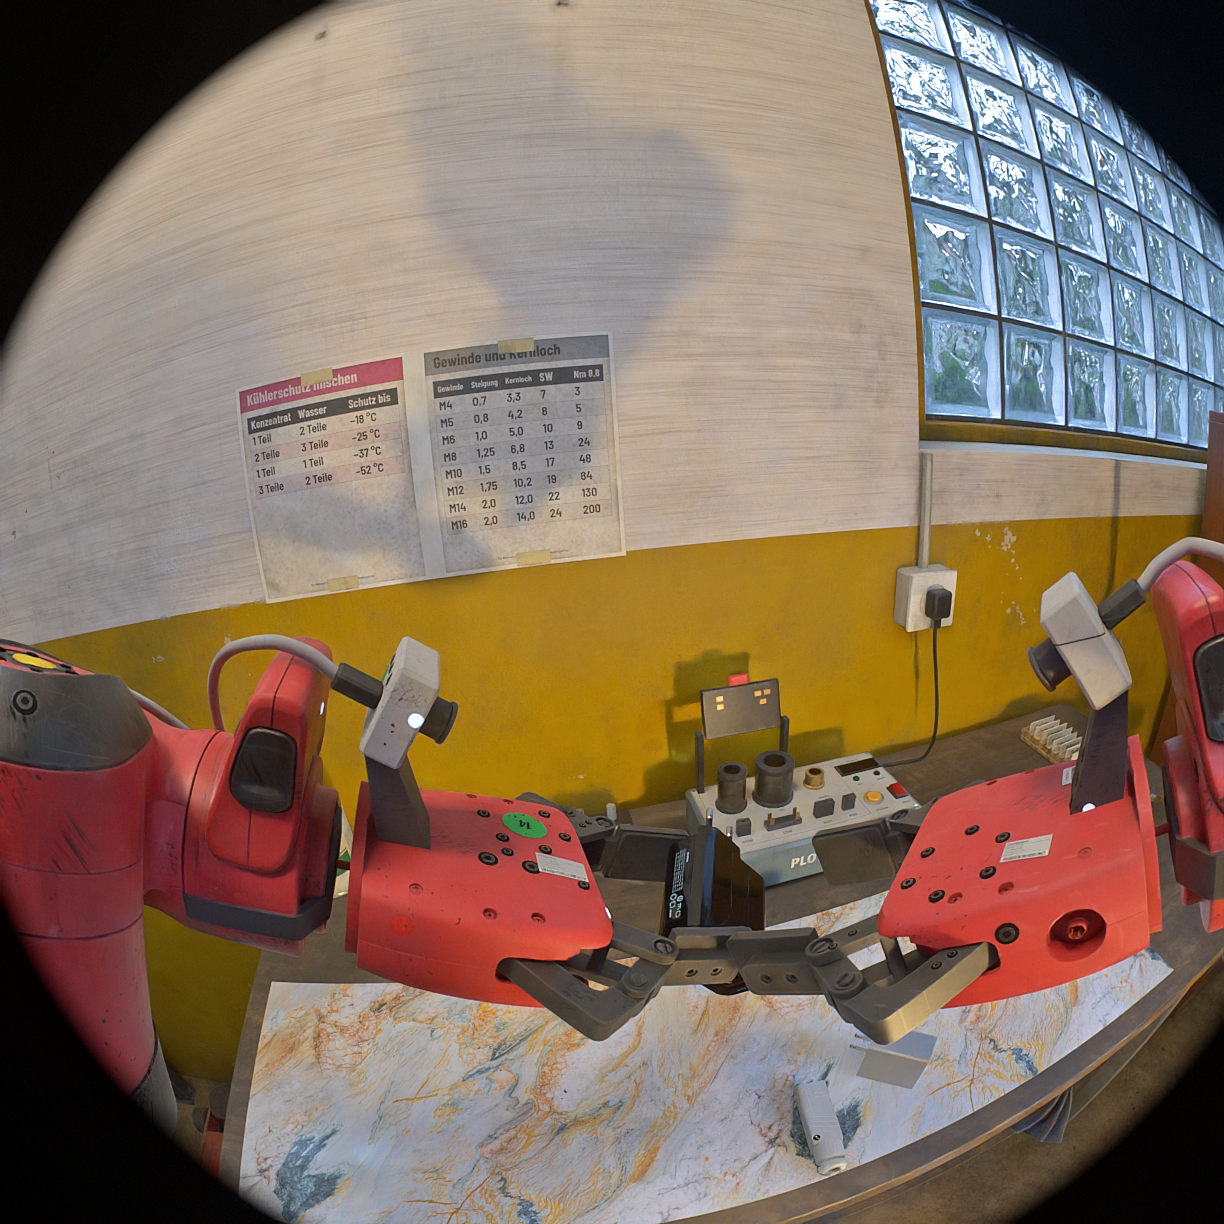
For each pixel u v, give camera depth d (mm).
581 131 570
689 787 905
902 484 815
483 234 598
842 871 286
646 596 791
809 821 714
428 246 588
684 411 722
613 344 677
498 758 824
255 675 709
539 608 766
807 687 891
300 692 181
